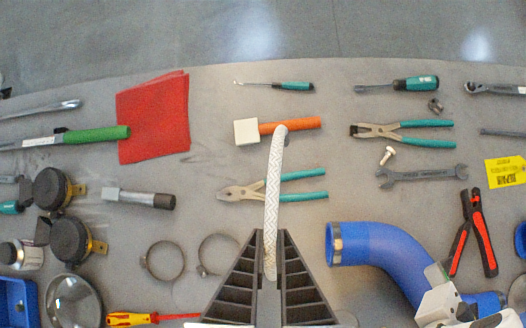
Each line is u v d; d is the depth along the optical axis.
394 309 0.574
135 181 0.673
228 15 1.810
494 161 0.614
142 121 0.696
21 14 2.057
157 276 0.627
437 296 0.306
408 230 0.604
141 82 0.724
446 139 0.635
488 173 0.610
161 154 0.676
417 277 0.517
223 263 0.622
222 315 0.140
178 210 0.652
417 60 0.679
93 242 0.644
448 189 0.613
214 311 0.139
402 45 1.679
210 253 0.629
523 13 1.676
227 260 0.623
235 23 1.792
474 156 0.622
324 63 0.694
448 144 0.619
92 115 0.719
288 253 0.169
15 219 0.683
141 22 1.864
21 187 0.626
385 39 1.694
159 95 0.704
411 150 0.637
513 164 0.608
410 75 0.672
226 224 0.638
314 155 0.652
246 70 0.705
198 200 0.653
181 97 0.697
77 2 1.986
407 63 0.679
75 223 0.606
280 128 0.198
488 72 0.659
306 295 0.145
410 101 0.659
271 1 1.808
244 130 0.657
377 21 1.724
